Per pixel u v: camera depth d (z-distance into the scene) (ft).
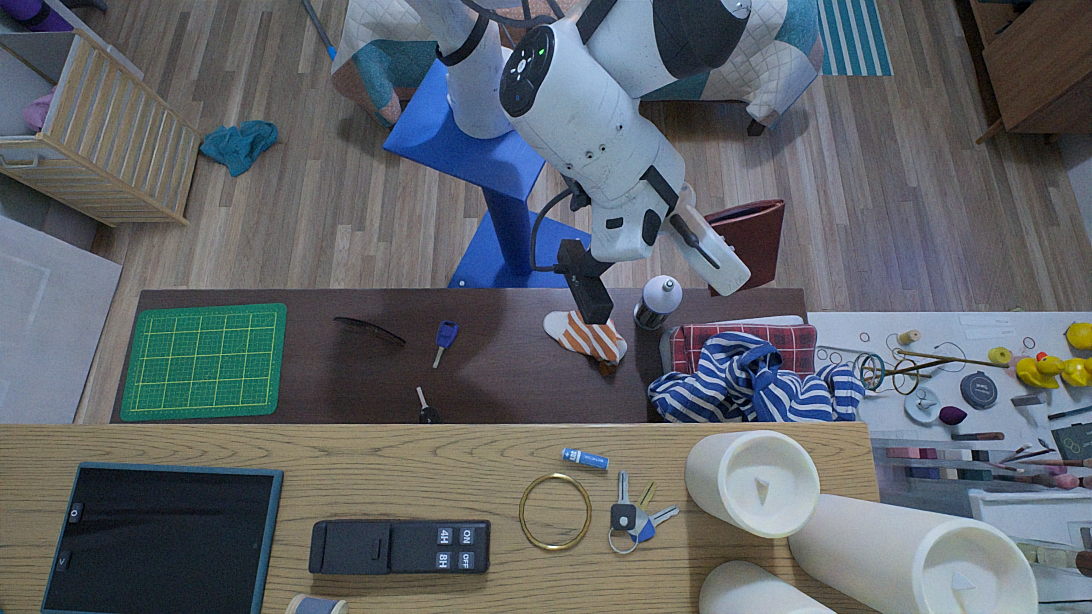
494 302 3.055
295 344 2.972
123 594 1.280
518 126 1.234
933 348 3.368
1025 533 1.832
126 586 1.286
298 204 6.354
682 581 1.331
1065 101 5.520
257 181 6.441
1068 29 5.285
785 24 4.968
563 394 2.903
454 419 2.858
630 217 1.403
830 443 1.435
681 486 1.399
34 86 5.227
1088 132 6.074
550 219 6.275
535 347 2.979
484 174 3.223
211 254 6.152
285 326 3.002
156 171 5.745
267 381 2.901
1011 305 6.054
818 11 7.289
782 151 6.629
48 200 5.670
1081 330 3.287
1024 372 3.233
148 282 6.044
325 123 6.693
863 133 6.723
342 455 1.415
